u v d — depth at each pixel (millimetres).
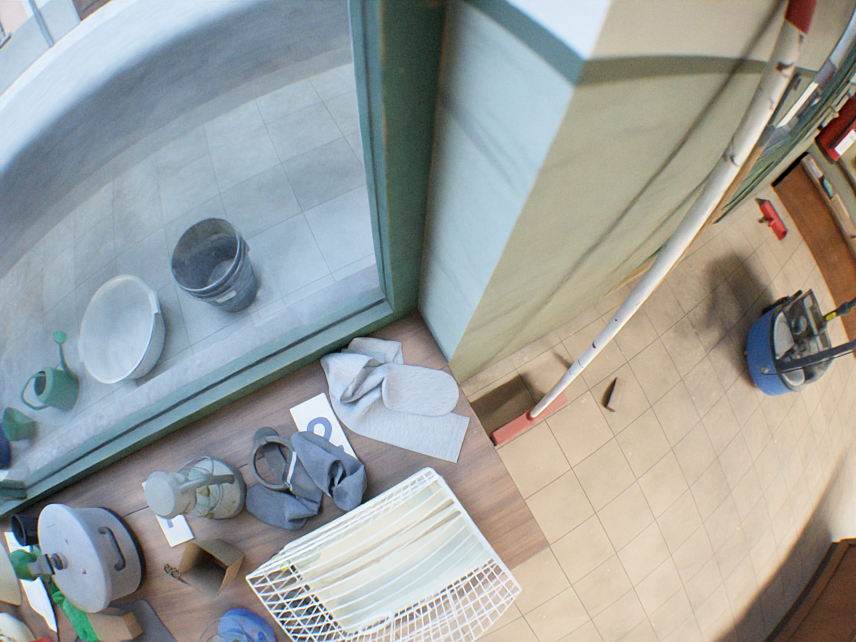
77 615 439
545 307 774
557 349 1357
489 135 265
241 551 613
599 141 234
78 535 416
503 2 168
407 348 766
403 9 200
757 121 216
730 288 1495
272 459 676
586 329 1387
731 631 924
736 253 1568
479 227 360
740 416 1293
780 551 1054
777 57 156
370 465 690
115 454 606
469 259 420
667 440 1259
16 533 422
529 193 260
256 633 516
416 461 697
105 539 479
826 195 1352
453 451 704
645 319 1414
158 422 634
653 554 1109
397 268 571
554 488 1199
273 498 654
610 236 510
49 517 411
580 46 146
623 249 669
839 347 720
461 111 282
